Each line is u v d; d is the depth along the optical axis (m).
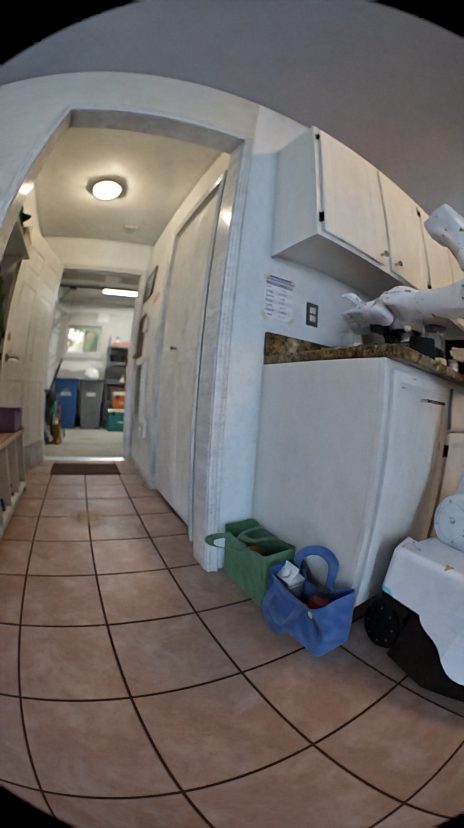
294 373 1.059
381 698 0.486
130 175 1.556
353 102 0.900
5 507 1.211
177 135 0.940
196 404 1.411
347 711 0.460
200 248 1.613
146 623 0.792
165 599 0.950
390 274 1.179
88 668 0.516
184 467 1.660
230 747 0.353
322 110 1.022
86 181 1.492
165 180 1.698
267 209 1.150
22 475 1.669
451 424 0.992
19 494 1.463
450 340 2.054
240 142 1.031
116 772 0.198
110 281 4.304
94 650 0.598
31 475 2.043
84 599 0.828
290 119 1.129
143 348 2.690
